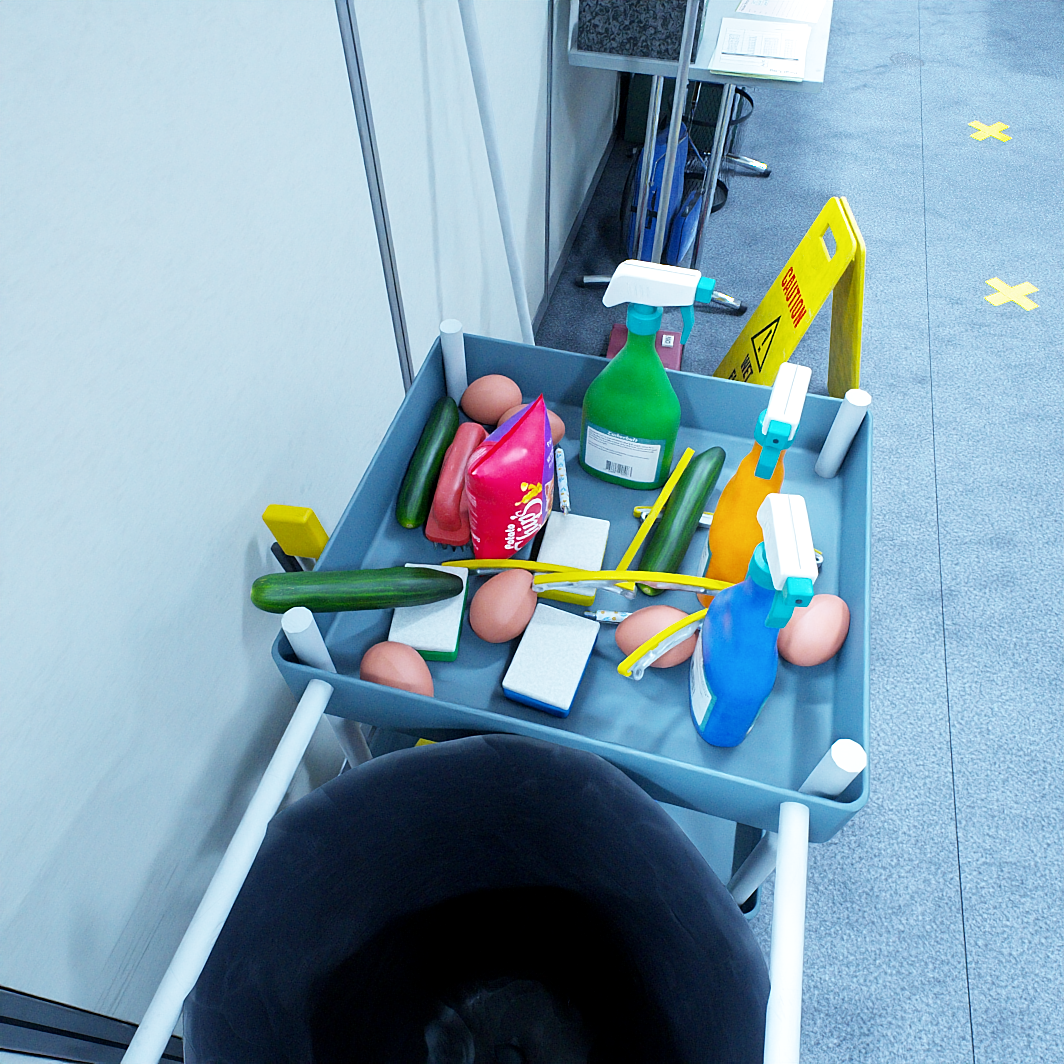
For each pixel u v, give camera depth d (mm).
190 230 769
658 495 897
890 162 3023
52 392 647
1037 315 2468
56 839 769
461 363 932
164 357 769
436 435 900
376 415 1316
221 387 870
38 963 786
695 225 2587
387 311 1272
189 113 737
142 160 692
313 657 693
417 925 1038
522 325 1613
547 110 1998
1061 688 1705
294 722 650
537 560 805
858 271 1691
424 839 784
